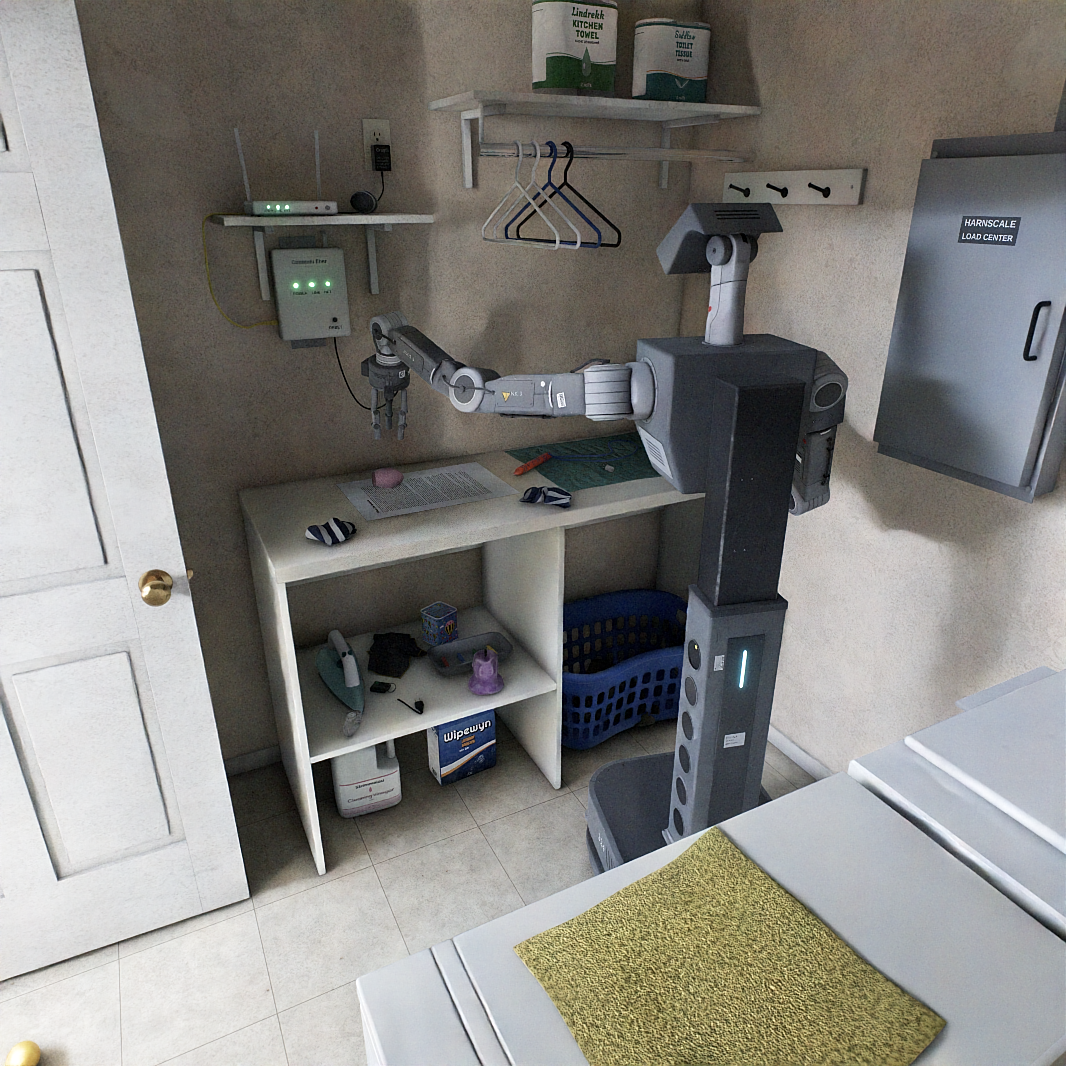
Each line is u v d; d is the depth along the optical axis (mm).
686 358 1407
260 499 2053
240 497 2074
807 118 1991
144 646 1637
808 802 1023
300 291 1976
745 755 1647
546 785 2369
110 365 1426
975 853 947
